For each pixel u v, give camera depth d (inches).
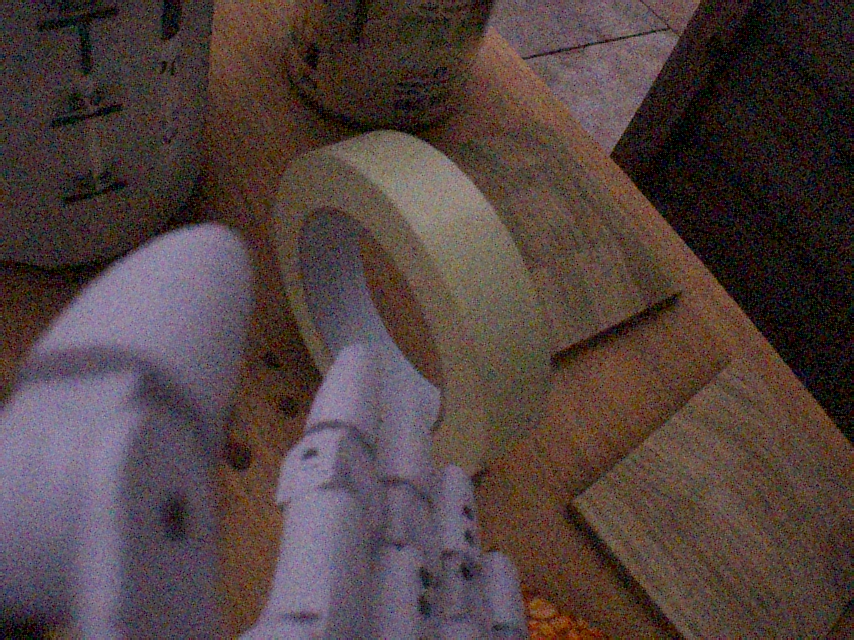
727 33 22.26
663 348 12.52
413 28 12.63
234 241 2.49
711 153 24.67
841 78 19.65
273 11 16.38
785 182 22.10
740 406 11.28
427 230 7.15
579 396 11.38
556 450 10.56
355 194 7.87
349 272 10.30
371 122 14.21
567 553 9.35
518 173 13.49
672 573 8.96
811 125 20.87
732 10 21.89
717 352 12.76
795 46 20.75
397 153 8.01
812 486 10.12
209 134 13.24
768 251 23.17
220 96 14.01
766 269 23.37
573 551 9.40
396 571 4.13
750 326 13.43
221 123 13.52
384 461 5.26
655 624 8.76
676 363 12.35
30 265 10.22
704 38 23.07
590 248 12.66
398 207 7.24
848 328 21.01
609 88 68.07
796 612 8.58
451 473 6.05
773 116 21.99
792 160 21.71
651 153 26.18
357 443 4.71
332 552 3.55
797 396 12.43
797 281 22.36
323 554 3.51
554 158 14.26
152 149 9.54
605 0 80.34
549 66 67.84
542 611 8.12
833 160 20.44
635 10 80.77
